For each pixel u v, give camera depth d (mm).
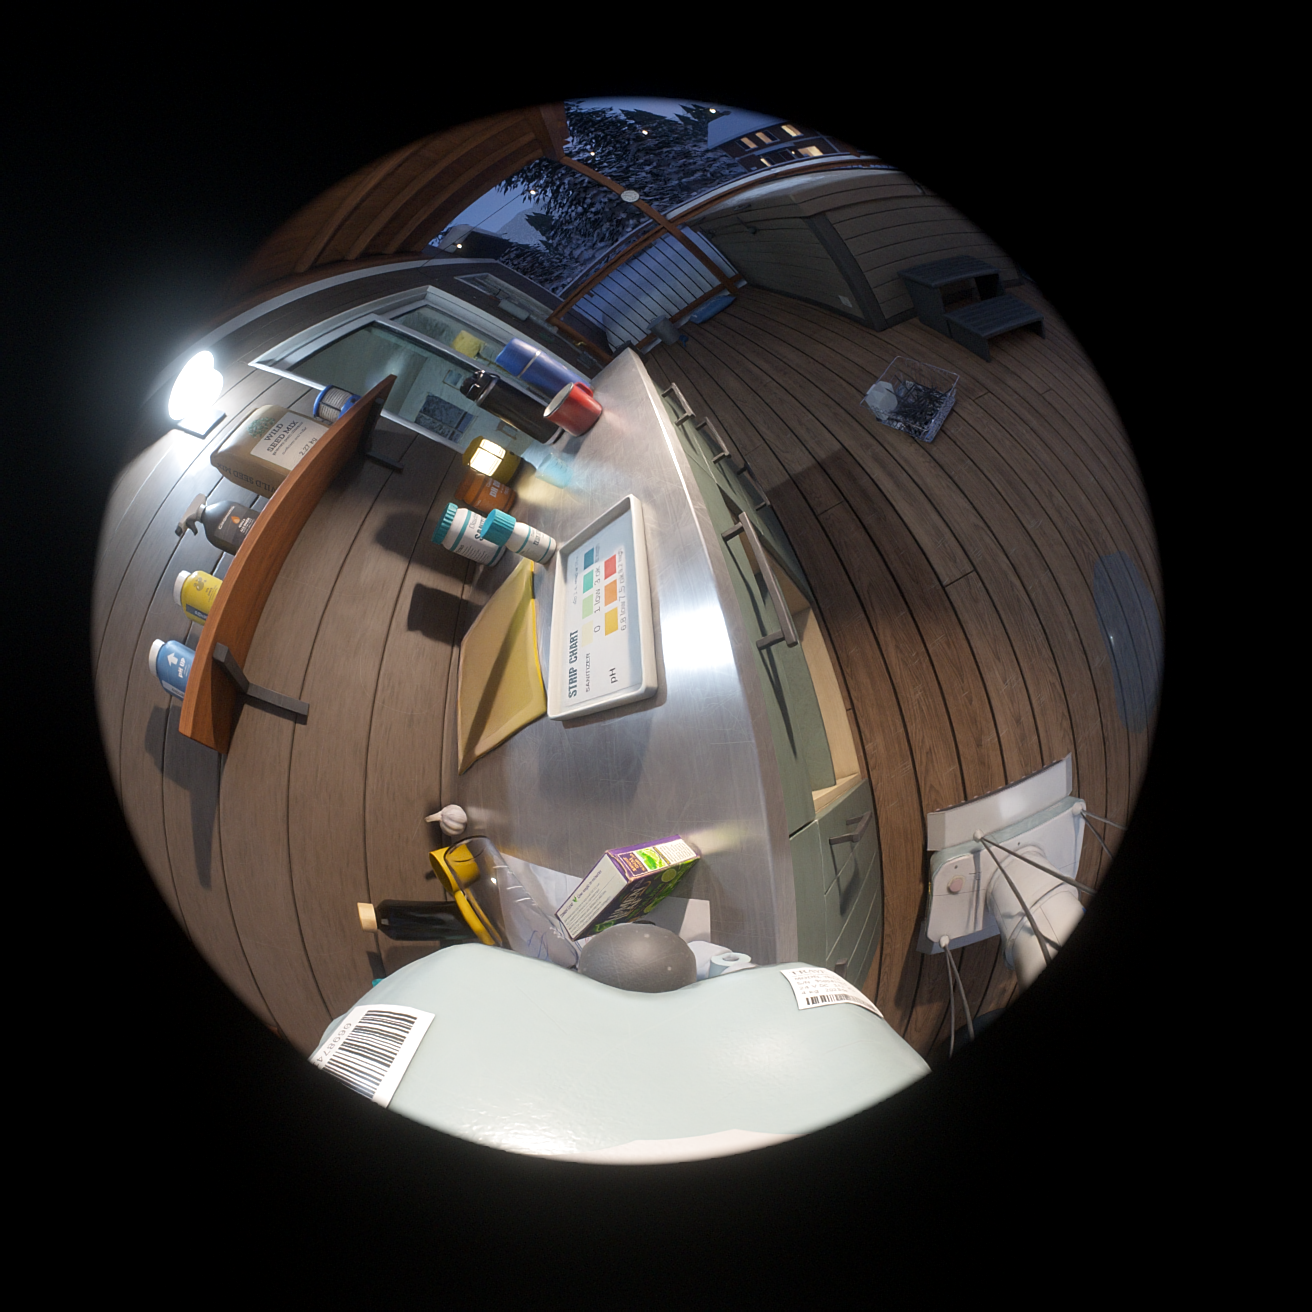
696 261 2082
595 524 409
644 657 280
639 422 452
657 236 1560
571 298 2162
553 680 373
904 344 857
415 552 709
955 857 366
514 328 1723
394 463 712
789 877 175
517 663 469
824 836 310
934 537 776
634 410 479
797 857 241
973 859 322
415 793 507
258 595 342
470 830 457
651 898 188
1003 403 496
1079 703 270
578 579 415
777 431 1370
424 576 708
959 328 502
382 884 368
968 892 287
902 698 766
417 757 543
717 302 2039
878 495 955
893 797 688
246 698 312
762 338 1627
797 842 251
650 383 533
